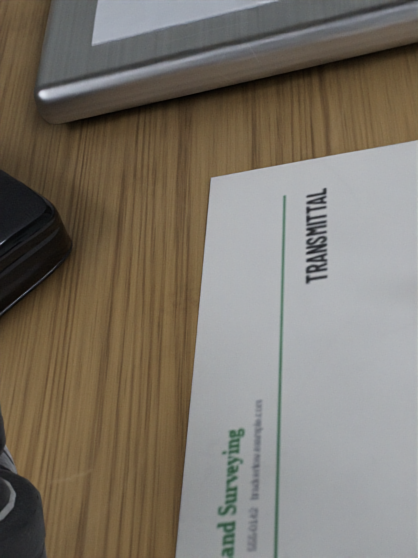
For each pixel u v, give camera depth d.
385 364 0.310
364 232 0.347
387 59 0.405
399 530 0.275
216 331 0.336
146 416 0.321
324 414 0.304
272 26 0.400
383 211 0.351
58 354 0.348
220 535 0.287
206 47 0.403
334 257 0.343
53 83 0.414
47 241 0.366
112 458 0.314
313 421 0.304
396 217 0.348
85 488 0.310
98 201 0.394
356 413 0.302
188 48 0.405
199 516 0.293
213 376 0.324
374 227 0.348
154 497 0.301
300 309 0.333
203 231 0.369
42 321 0.360
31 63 0.468
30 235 0.360
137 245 0.373
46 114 0.418
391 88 0.393
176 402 0.322
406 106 0.385
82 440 0.322
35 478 0.317
